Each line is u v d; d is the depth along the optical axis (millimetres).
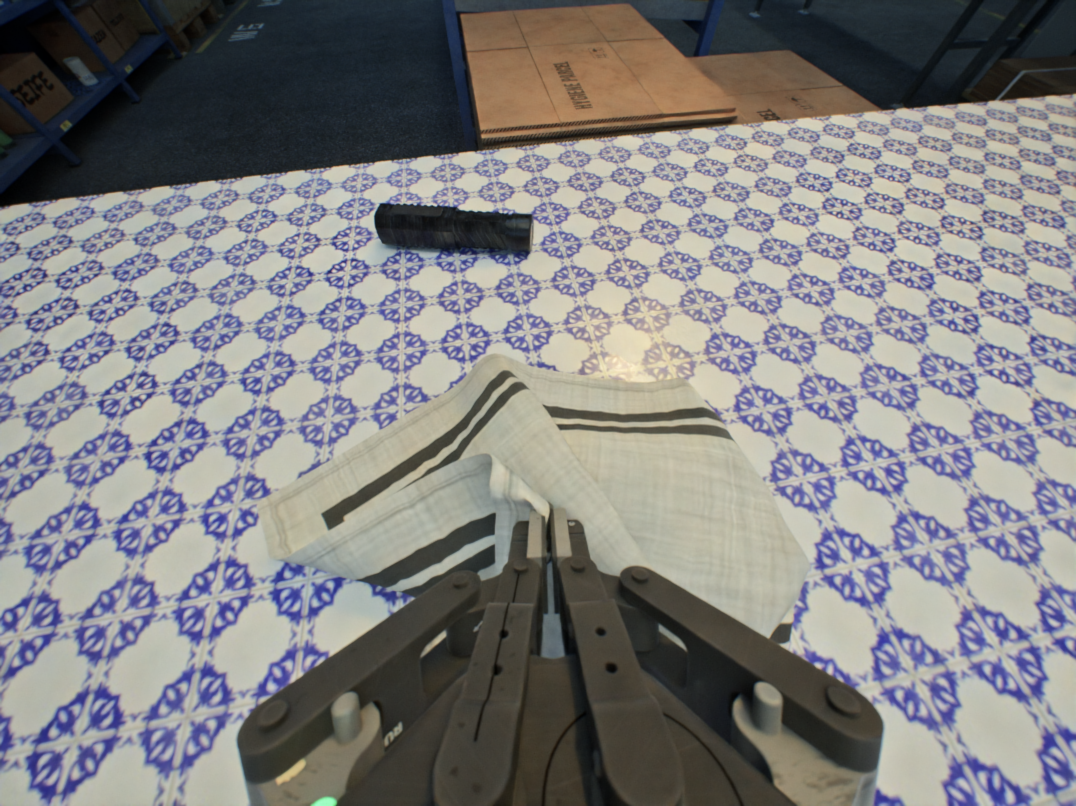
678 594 98
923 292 299
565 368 262
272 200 377
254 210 368
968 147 422
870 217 352
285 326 286
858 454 226
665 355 267
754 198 370
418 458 226
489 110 677
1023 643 174
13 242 346
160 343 278
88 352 274
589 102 689
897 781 150
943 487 215
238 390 255
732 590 168
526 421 195
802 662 76
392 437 234
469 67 789
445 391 253
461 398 242
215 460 228
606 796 53
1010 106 479
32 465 227
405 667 85
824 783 61
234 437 236
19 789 151
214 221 359
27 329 287
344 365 265
